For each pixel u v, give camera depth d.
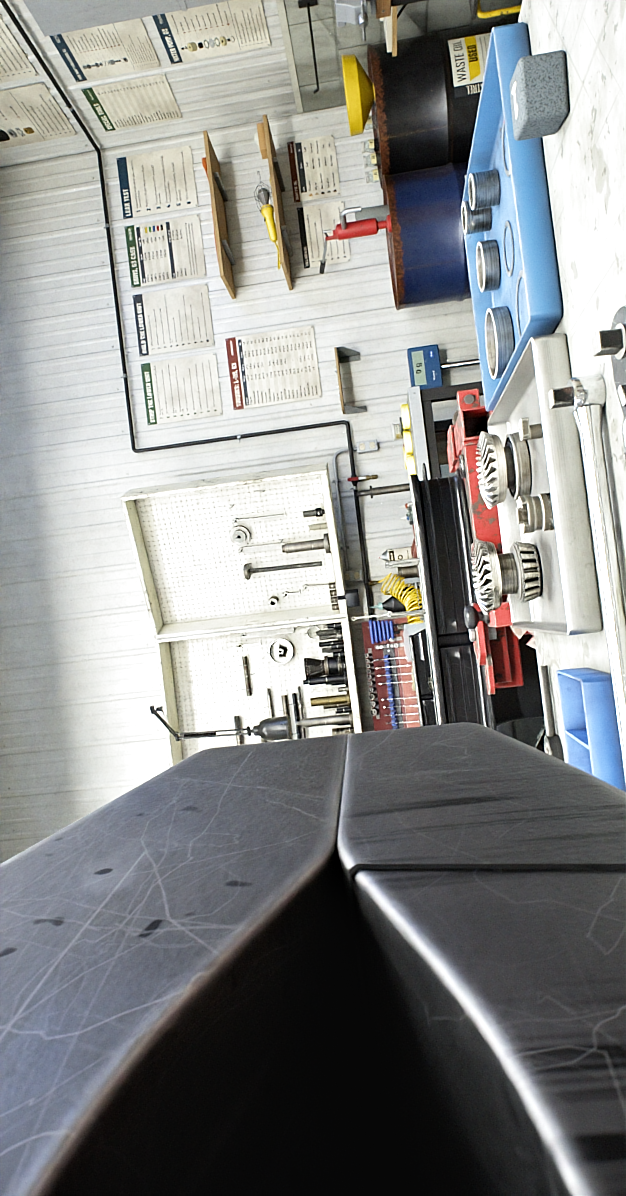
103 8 3.149
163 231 4.148
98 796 4.183
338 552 3.712
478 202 0.883
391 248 3.931
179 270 4.139
